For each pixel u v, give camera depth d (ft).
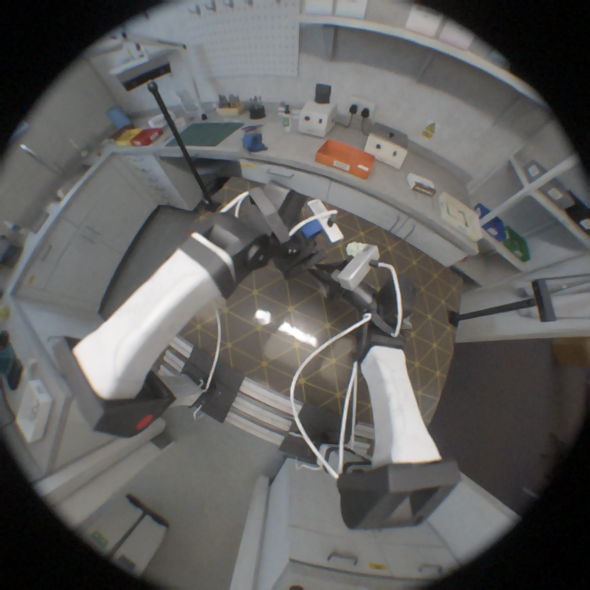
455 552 1.015
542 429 3.087
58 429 1.112
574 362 3.107
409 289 0.847
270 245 0.696
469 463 3.127
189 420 3.772
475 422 3.525
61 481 0.960
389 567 0.917
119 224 3.981
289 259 1.088
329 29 1.099
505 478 2.759
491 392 3.754
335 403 1.712
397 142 1.852
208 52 1.584
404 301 0.807
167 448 3.150
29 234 2.020
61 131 1.951
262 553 1.343
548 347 4.027
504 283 2.586
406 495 0.286
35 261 1.996
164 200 4.769
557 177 1.096
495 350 4.148
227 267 0.550
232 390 1.606
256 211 0.734
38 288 2.180
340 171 2.052
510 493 2.546
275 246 0.747
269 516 2.002
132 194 3.933
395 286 0.787
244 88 2.253
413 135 2.080
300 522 1.494
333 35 1.139
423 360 1.805
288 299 1.994
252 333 1.901
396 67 1.260
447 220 1.834
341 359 1.835
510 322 2.220
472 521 1.138
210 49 1.536
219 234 0.597
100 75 1.893
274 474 3.417
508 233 2.019
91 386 0.269
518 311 2.093
